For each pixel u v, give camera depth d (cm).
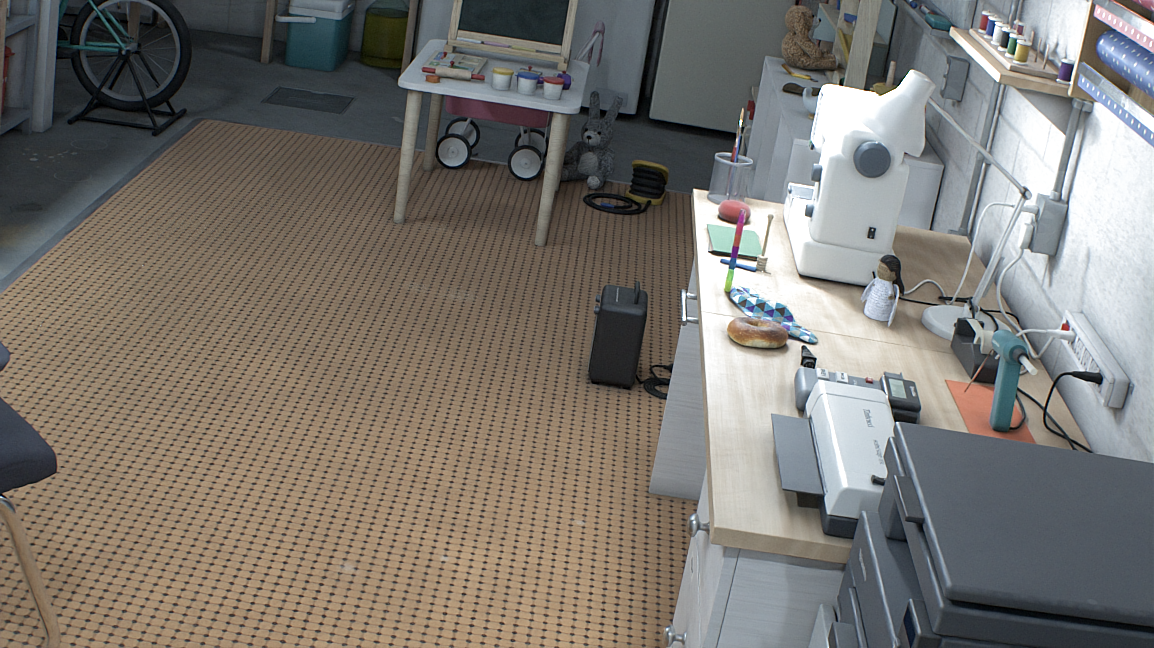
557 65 555.2
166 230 477.0
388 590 304.3
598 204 573.5
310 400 379.4
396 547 320.4
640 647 299.3
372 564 312.5
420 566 314.8
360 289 455.0
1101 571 151.7
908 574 171.7
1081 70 244.4
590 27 689.5
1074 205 272.9
